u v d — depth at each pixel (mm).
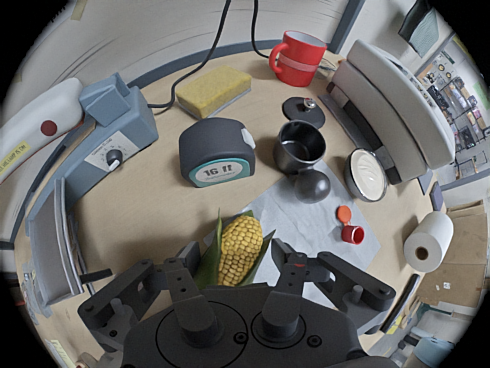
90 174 133
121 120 118
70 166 100
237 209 166
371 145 196
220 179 152
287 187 175
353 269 58
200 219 161
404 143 132
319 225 165
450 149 62
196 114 184
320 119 201
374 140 185
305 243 158
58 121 55
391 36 238
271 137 194
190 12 128
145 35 128
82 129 115
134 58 157
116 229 148
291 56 171
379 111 150
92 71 114
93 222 146
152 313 123
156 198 164
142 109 137
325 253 81
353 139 201
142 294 60
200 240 155
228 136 113
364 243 161
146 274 62
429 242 104
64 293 55
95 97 82
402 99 104
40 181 87
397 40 256
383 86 121
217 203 167
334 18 198
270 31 231
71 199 129
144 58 171
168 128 191
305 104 186
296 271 60
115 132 119
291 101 206
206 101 166
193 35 180
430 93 1180
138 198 162
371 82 141
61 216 81
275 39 250
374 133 180
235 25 192
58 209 79
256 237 115
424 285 583
